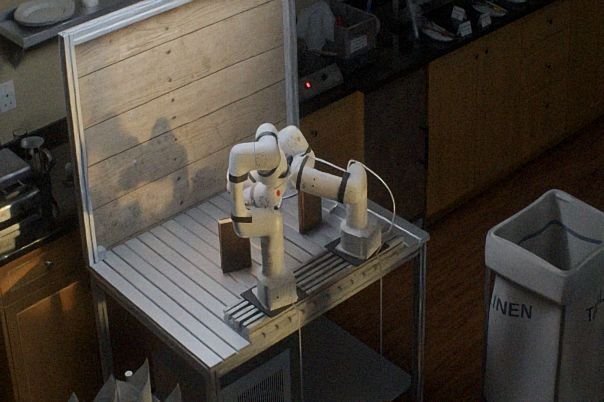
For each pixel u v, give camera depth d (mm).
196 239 4335
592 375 4465
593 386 4489
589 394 4442
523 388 4439
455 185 6018
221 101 4480
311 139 5204
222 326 3858
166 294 4043
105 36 4012
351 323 5368
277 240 3792
